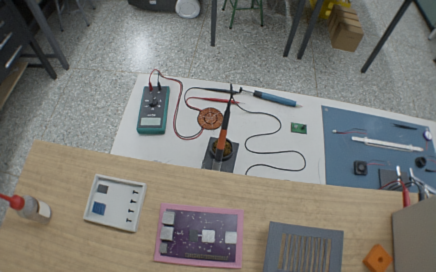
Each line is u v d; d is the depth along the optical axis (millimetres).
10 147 1429
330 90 1743
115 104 1614
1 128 1493
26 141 1458
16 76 1506
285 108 746
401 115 760
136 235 287
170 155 663
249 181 326
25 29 1265
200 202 311
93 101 1621
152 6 1990
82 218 291
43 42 1910
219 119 714
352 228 299
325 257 258
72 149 335
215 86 773
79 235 281
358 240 291
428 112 1714
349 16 1874
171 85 769
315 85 1756
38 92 1649
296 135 705
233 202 312
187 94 755
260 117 728
